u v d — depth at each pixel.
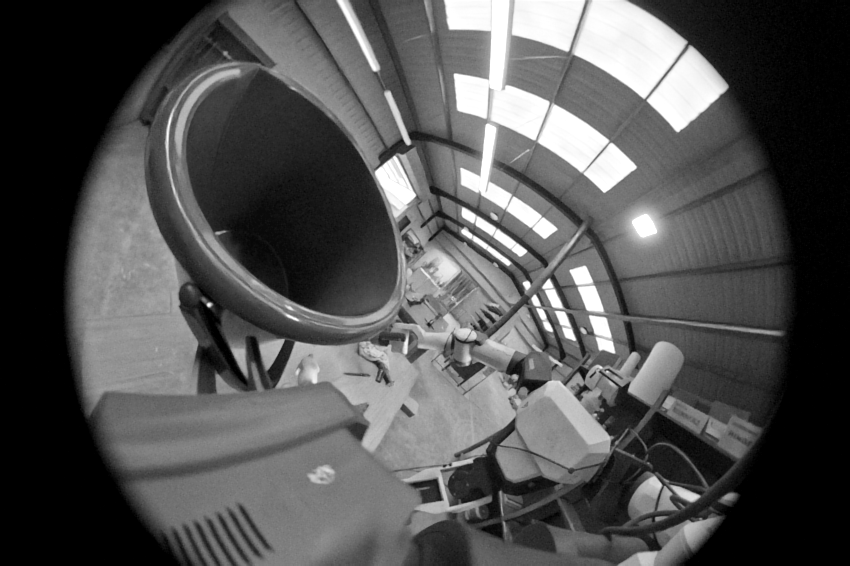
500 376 8.732
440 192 7.001
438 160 5.005
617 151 0.968
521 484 0.197
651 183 0.785
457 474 0.337
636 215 1.480
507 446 0.286
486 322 7.381
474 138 3.113
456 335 0.594
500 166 3.337
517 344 11.088
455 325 9.464
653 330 1.795
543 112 1.390
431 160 5.224
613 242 2.465
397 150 3.955
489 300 11.692
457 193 6.664
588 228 2.915
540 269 7.285
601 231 2.708
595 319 4.461
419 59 1.204
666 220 0.839
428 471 0.346
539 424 0.269
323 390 0.056
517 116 1.814
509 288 11.434
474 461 0.340
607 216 2.218
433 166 5.579
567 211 3.032
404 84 1.958
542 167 2.655
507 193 4.545
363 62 1.085
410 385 0.835
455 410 2.306
